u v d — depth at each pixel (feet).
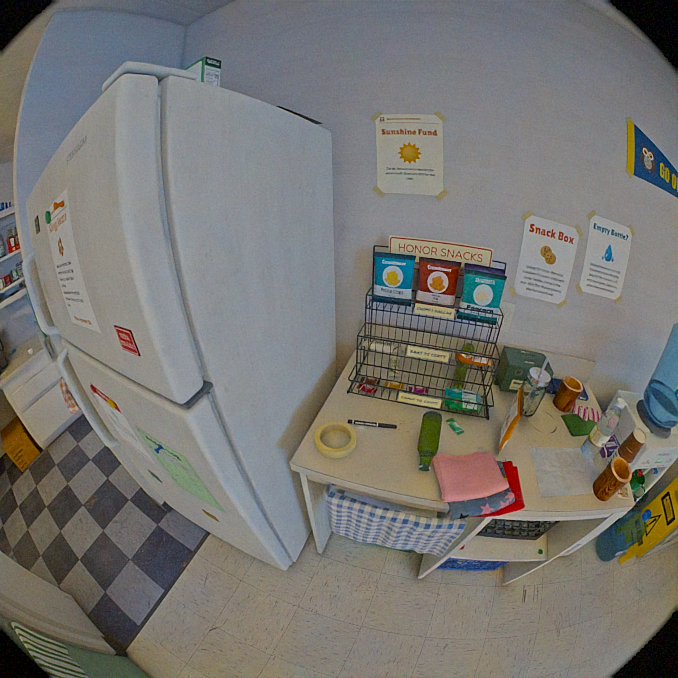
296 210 1.940
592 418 1.997
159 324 1.022
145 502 4.029
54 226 1.039
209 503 2.108
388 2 1.263
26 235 1.425
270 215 1.644
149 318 0.980
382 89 2.022
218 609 2.494
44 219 1.094
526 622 1.736
